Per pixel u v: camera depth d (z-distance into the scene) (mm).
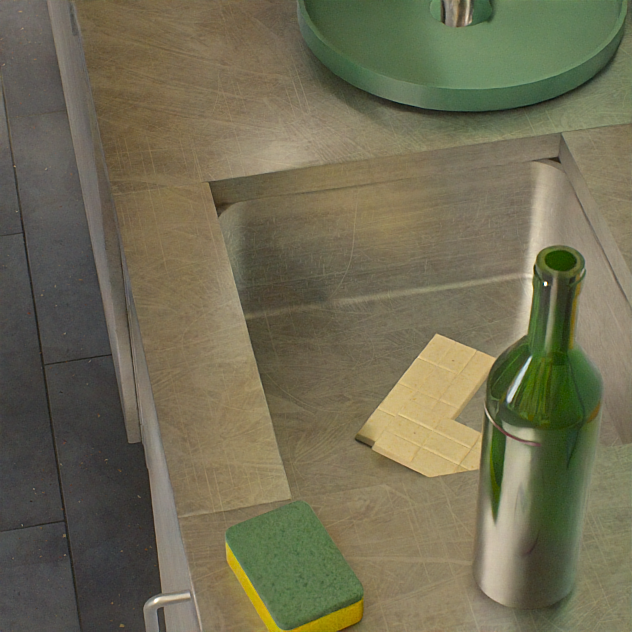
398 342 1674
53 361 2646
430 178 1629
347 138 1618
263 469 1337
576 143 1610
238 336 1438
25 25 3256
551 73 1636
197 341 1434
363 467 1564
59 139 3019
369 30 1721
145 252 1510
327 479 1555
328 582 1223
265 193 1600
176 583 1631
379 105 1652
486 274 1729
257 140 1617
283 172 1588
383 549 1283
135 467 2497
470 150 1615
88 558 2384
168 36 1732
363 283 1703
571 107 1648
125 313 2223
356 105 1652
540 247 1706
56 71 3156
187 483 1328
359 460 1570
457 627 1234
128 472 2491
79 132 2434
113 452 2517
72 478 2484
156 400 1389
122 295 2201
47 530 2418
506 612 1243
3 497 2460
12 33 3238
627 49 1712
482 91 1622
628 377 1536
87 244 2830
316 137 1619
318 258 1669
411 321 1694
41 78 3141
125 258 1506
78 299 2740
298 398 1624
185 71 1692
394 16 1738
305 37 1712
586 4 1749
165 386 1399
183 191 1567
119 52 1714
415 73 1671
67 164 2972
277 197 1609
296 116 1641
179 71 1692
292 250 1655
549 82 1636
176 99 1661
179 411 1380
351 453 1576
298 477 1557
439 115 1641
